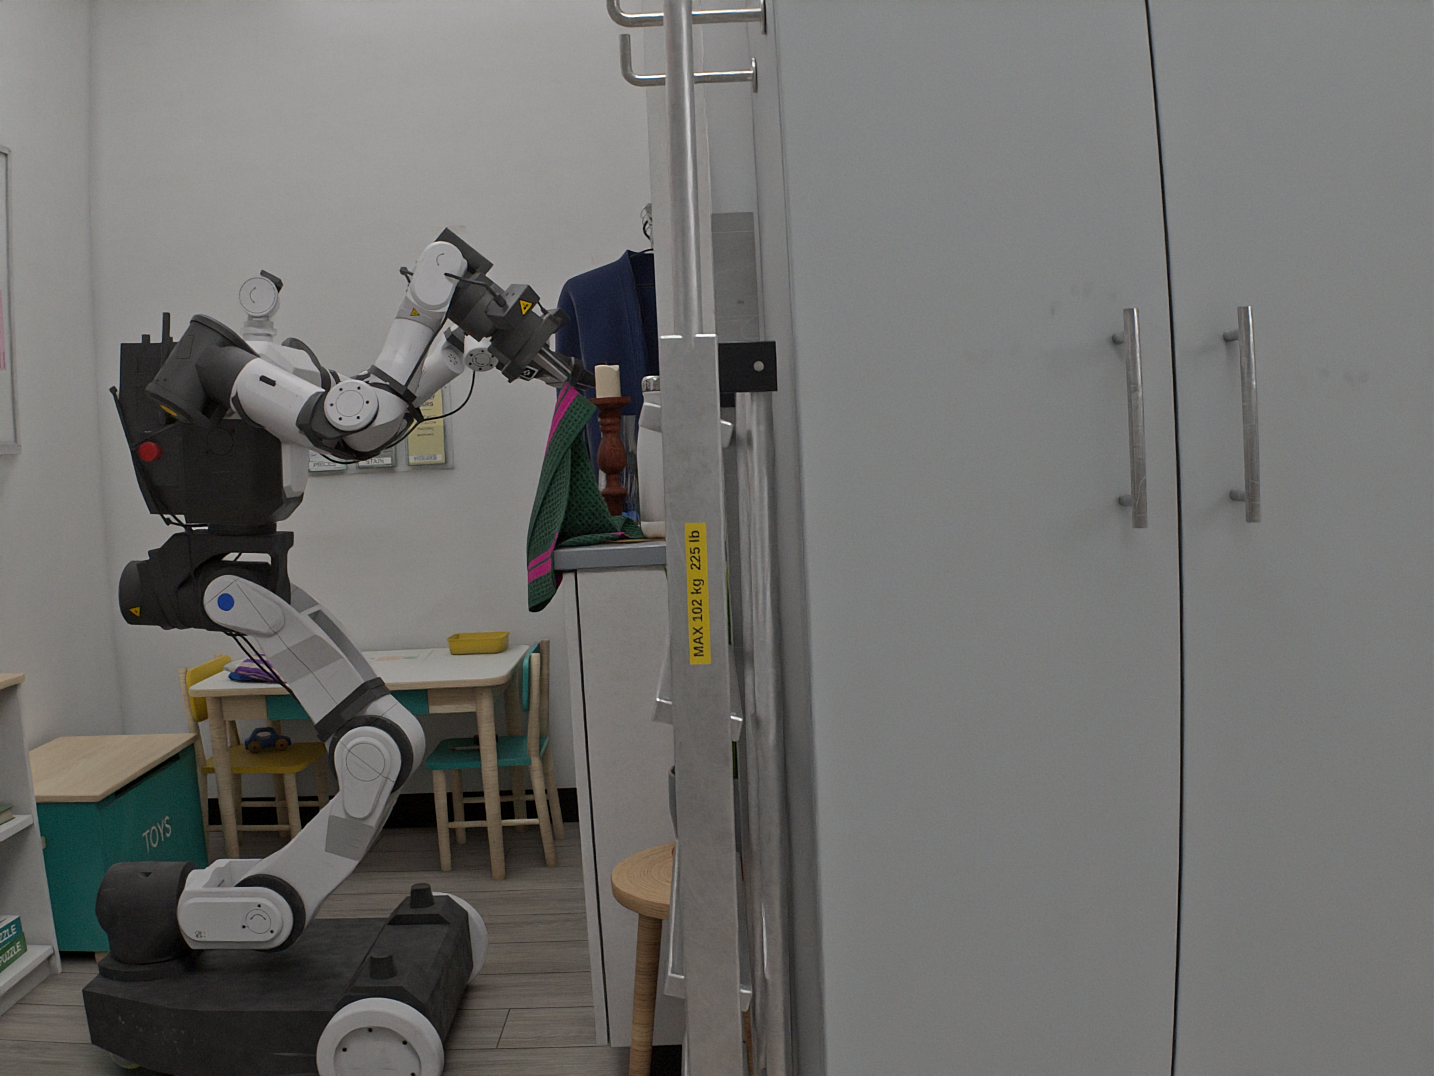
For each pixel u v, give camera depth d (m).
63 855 2.667
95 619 3.591
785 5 1.004
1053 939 1.067
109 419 3.665
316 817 2.212
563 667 3.736
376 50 3.589
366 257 3.638
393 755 2.168
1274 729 1.055
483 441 3.683
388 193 3.624
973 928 1.065
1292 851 1.063
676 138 1.010
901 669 1.047
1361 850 1.064
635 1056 1.793
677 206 1.014
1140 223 1.020
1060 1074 1.077
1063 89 1.011
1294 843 1.063
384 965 2.089
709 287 1.967
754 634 1.079
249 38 3.580
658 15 1.113
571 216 3.635
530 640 3.729
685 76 1.006
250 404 1.929
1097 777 1.056
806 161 1.014
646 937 1.784
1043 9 1.005
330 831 2.192
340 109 3.602
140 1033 2.094
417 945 2.297
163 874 2.228
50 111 3.340
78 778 2.796
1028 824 1.058
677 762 1.049
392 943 2.309
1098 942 1.068
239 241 3.629
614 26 3.592
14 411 3.126
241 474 2.104
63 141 3.426
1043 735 1.053
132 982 2.169
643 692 2.015
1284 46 1.009
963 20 1.006
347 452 1.978
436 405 3.657
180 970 2.210
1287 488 1.038
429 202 3.627
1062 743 1.053
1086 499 1.038
